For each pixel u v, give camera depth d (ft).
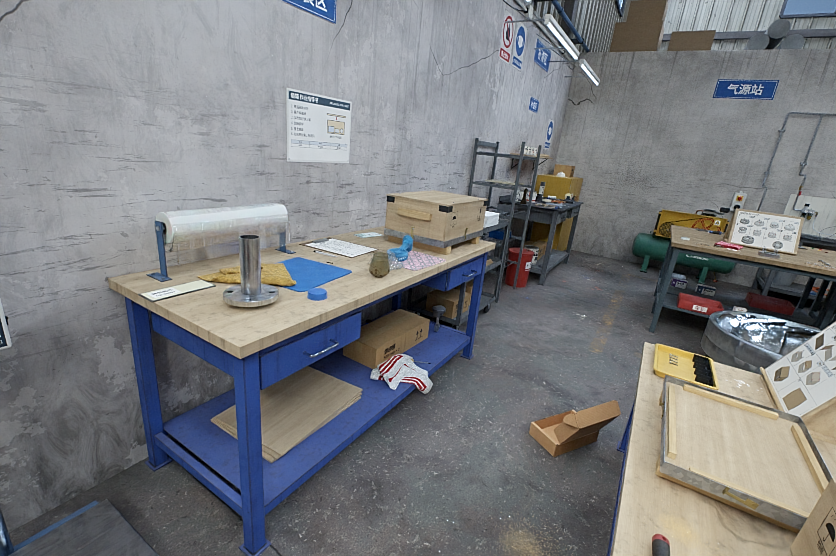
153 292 4.132
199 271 4.904
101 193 4.193
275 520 4.675
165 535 4.365
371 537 4.593
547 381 8.220
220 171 5.260
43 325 4.041
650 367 5.335
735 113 16.182
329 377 6.523
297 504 4.909
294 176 6.327
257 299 3.975
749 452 3.565
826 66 14.527
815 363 4.604
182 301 4.033
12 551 3.801
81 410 4.531
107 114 4.068
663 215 17.032
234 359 3.569
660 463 3.356
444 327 9.020
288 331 3.742
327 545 4.449
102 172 4.155
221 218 4.893
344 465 5.576
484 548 4.597
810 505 3.029
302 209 6.639
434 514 4.966
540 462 5.999
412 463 5.736
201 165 5.026
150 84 4.329
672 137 17.475
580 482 5.695
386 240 7.435
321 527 4.649
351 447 5.918
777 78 15.294
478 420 6.806
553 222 13.759
